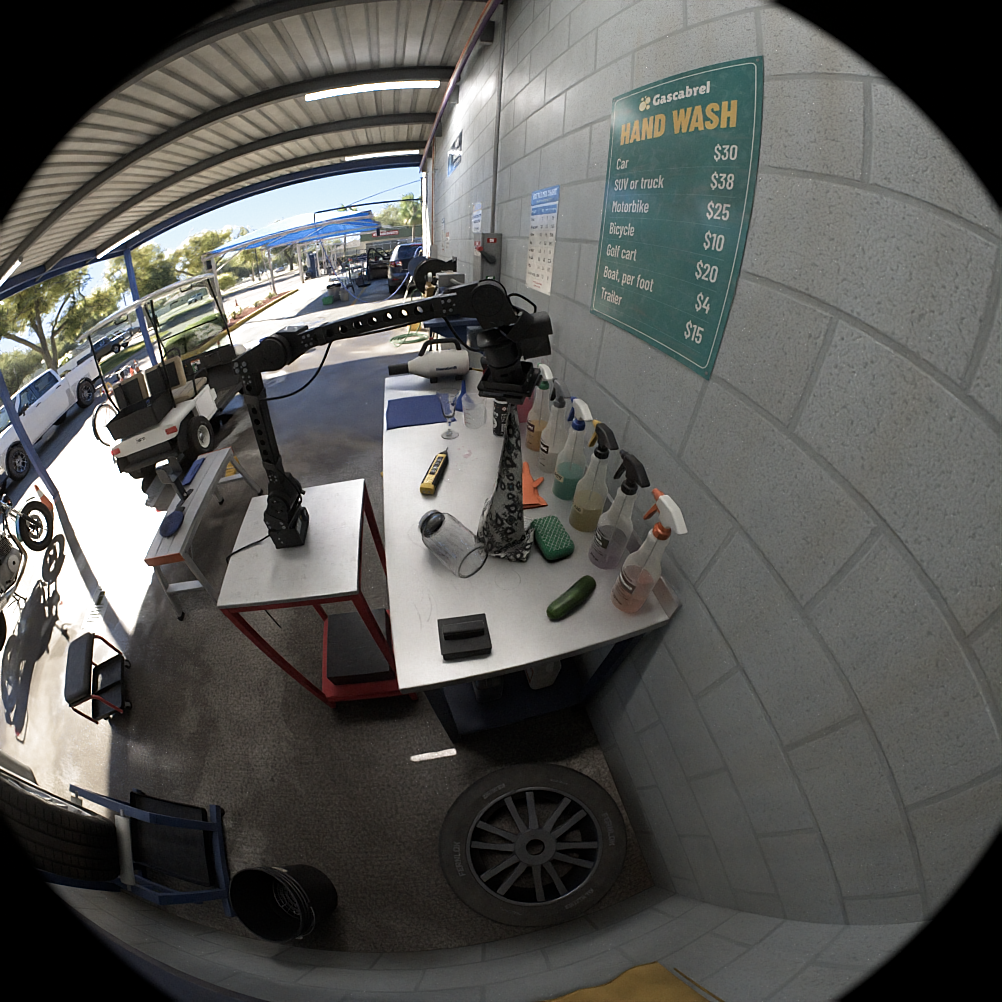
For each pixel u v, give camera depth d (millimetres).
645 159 450
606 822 896
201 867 566
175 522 1366
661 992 173
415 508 1006
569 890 723
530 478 1107
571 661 1398
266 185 3389
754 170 260
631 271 658
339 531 902
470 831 882
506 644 722
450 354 1585
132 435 1986
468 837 865
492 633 740
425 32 667
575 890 716
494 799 973
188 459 2504
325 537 883
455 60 1096
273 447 670
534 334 510
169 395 2151
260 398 568
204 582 1455
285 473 757
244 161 2153
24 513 1218
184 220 3146
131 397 1993
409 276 8409
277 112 1282
